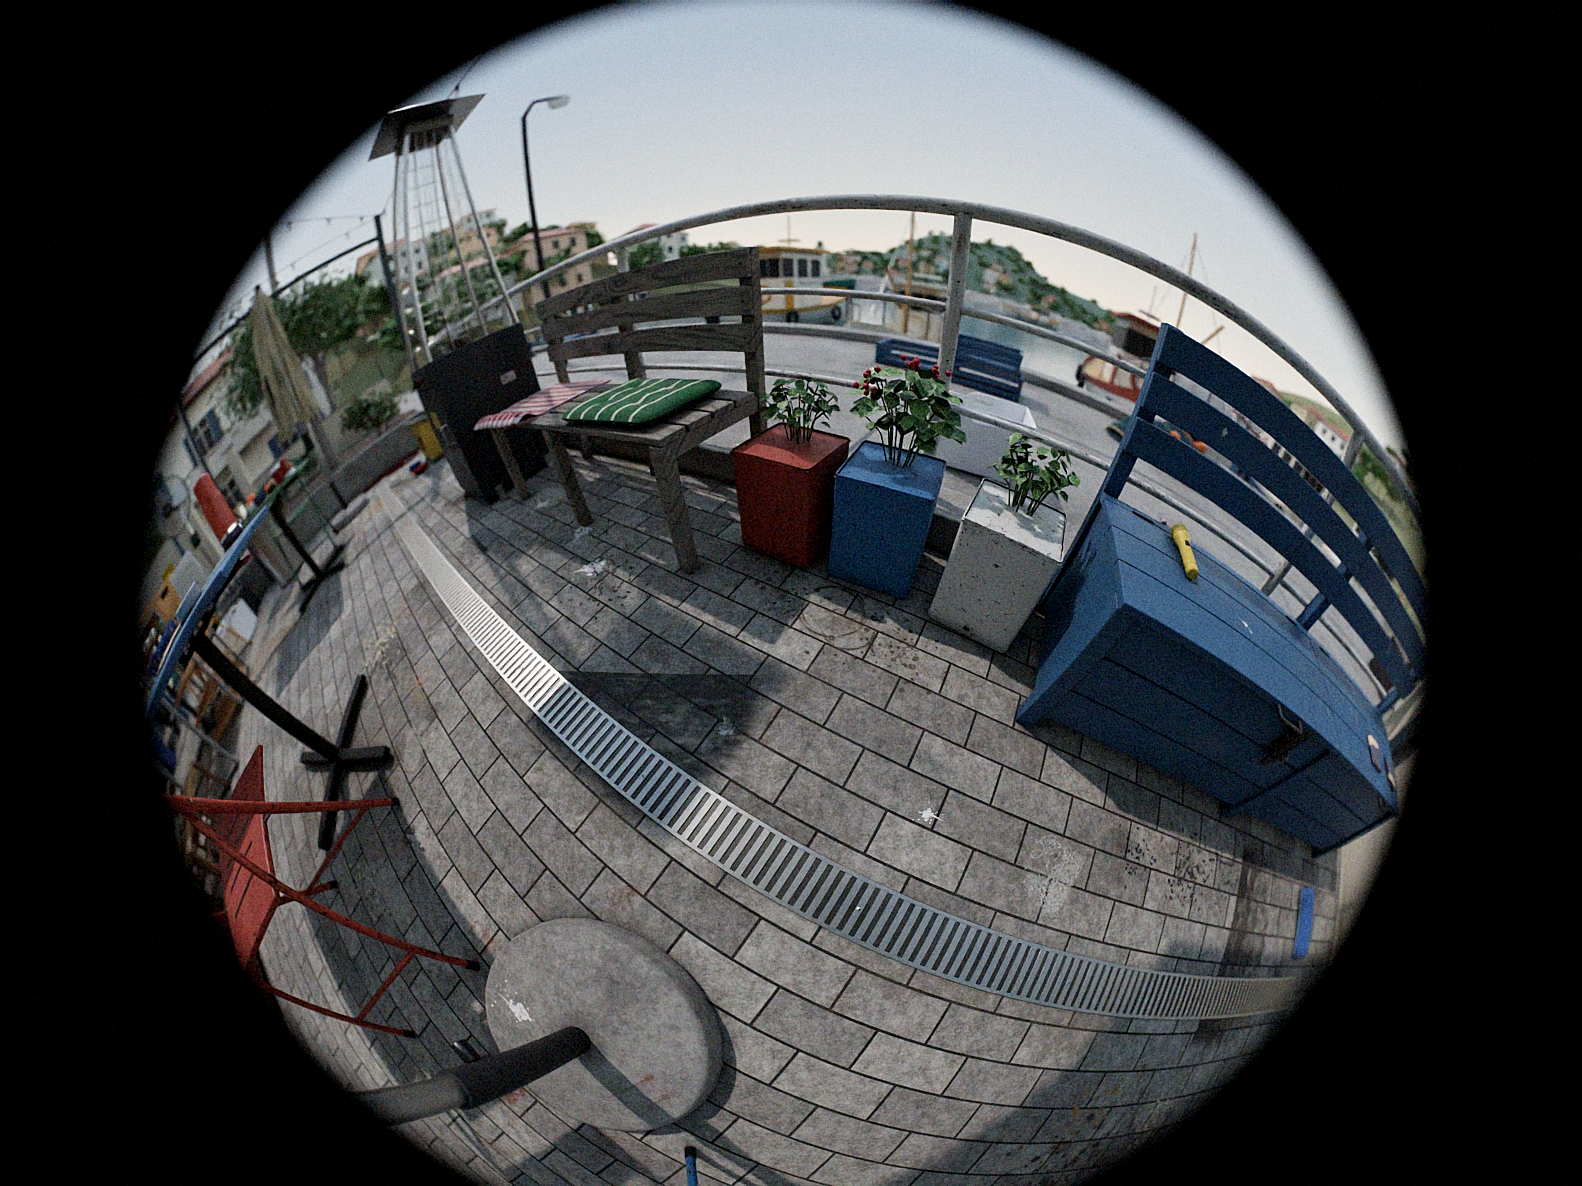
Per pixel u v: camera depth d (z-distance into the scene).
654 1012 0.377
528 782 0.703
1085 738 0.729
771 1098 0.305
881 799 0.693
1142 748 0.597
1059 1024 0.324
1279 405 0.221
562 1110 0.196
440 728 0.769
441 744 0.739
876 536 0.910
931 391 0.683
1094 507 0.698
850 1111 0.277
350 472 2.022
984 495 0.799
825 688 0.860
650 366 1.280
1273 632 0.379
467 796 0.661
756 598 1.040
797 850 0.632
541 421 1.003
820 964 0.492
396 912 0.424
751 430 1.106
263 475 1.994
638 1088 0.266
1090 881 0.515
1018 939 0.471
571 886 0.567
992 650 0.909
